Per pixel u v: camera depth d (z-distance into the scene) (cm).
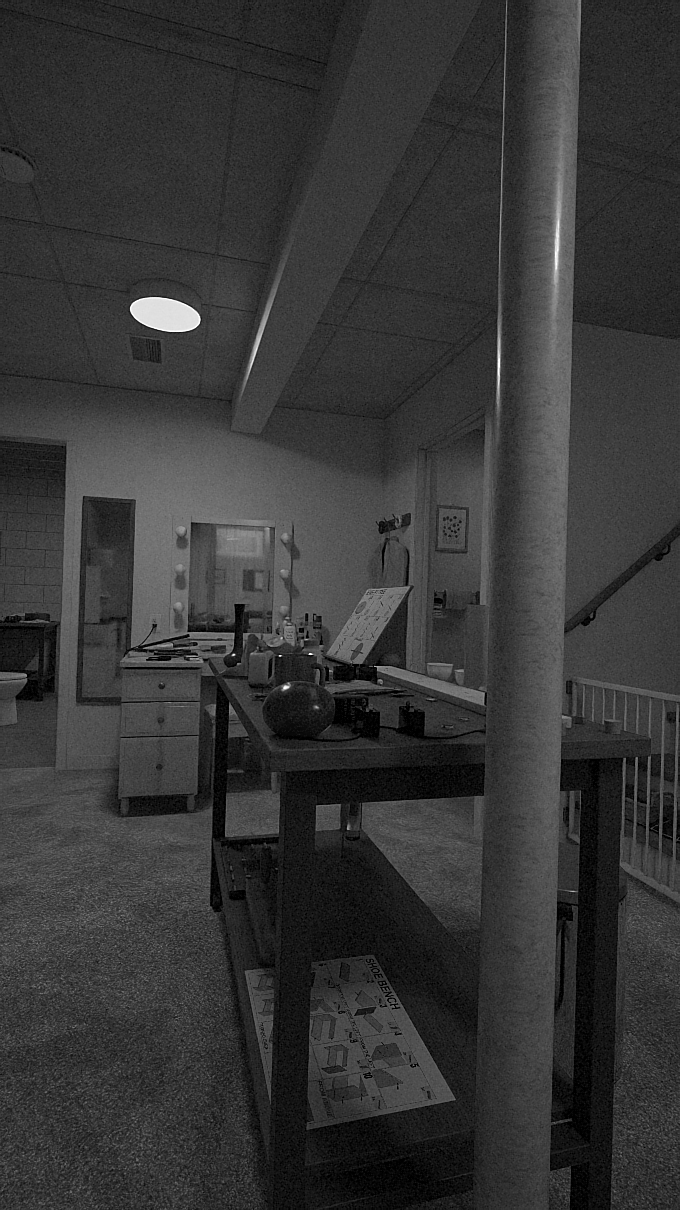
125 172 186.7
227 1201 104.0
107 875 226.5
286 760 77.5
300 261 197.6
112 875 226.6
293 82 152.9
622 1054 135.7
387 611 189.4
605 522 276.5
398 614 187.6
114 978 164.6
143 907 203.5
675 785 212.3
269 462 399.2
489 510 274.1
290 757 77.6
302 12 134.9
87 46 144.7
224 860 186.7
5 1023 145.9
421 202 196.3
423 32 118.2
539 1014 69.5
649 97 154.2
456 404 312.2
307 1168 85.8
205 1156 112.3
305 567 405.5
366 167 154.7
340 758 79.4
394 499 396.8
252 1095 126.6
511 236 72.2
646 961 180.5
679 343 287.3
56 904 203.7
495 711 72.2
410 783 86.4
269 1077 101.4
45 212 207.1
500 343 73.6
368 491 417.2
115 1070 132.3
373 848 200.3
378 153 149.9
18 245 226.9
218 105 160.6
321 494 408.4
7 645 667.4
